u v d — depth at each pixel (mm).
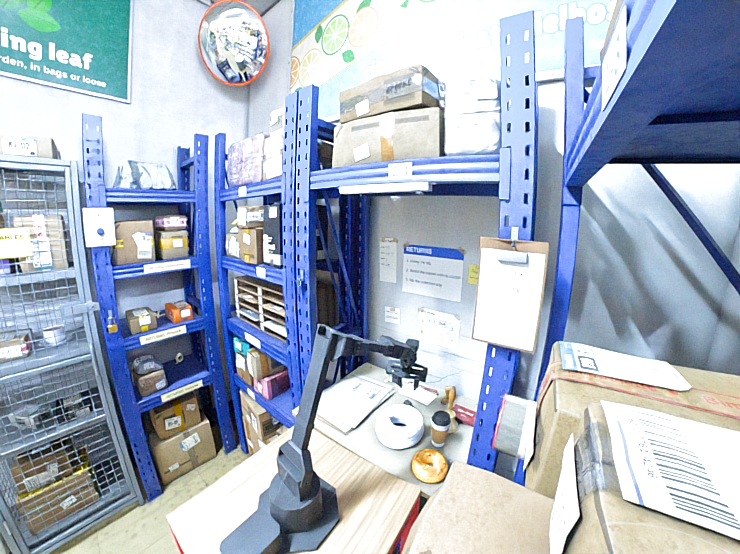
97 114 1180
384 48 1193
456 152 672
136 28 1249
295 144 985
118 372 1111
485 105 608
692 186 616
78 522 1025
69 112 1074
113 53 1180
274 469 665
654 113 162
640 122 181
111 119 1241
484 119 615
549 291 923
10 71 857
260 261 1239
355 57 1301
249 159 1257
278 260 1134
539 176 898
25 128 939
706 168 589
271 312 1394
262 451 723
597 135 226
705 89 197
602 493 78
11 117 891
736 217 557
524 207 557
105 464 1266
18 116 911
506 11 854
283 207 1059
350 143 872
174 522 477
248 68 1609
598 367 230
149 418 1556
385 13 1160
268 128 1830
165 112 1482
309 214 978
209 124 1746
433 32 1039
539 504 139
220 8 1378
